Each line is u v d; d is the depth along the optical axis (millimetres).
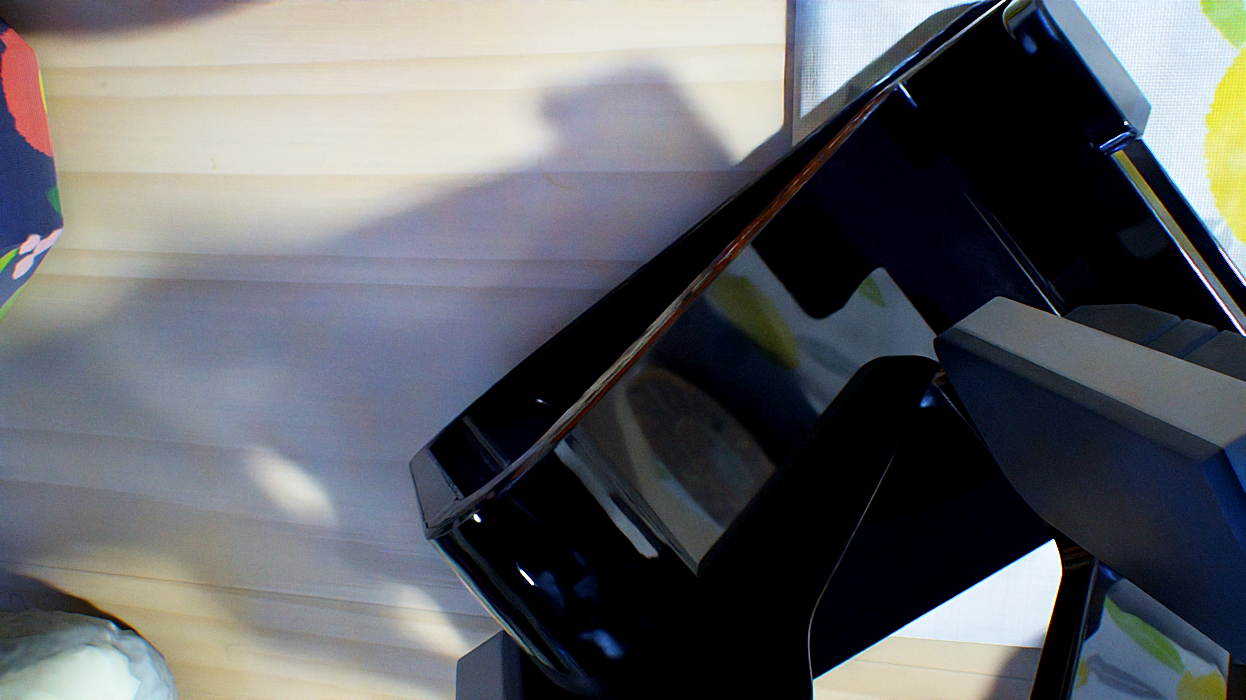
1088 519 83
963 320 90
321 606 181
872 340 89
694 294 77
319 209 160
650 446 67
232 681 189
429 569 175
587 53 146
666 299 148
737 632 65
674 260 146
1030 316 83
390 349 165
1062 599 96
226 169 161
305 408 170
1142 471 66
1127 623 96
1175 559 70
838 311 88
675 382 71
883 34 137
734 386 75
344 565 178
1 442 184
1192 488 60
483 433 153
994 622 157
